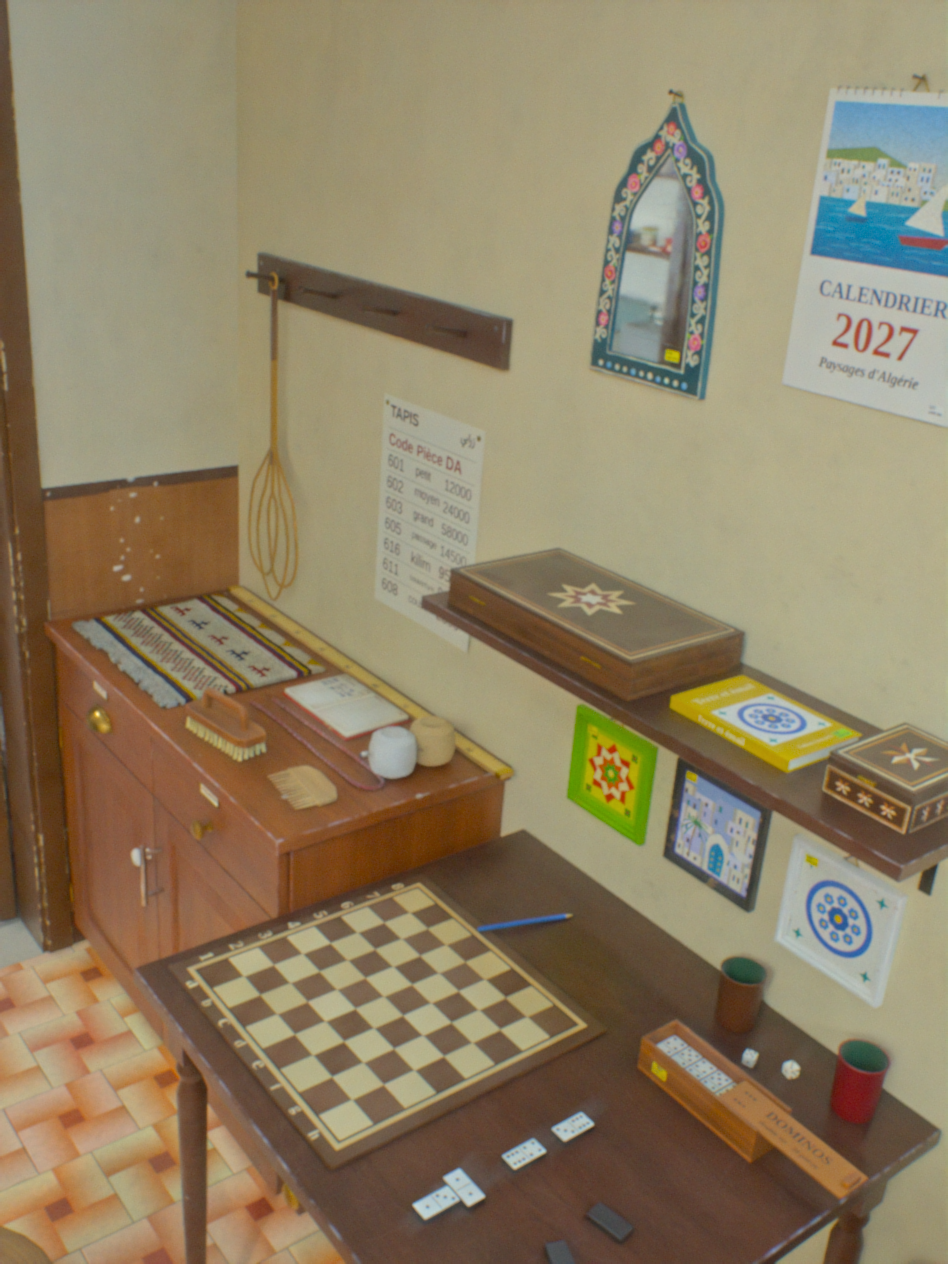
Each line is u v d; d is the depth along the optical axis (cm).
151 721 224.6
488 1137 152.8
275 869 197.5
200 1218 192.8
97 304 247.9
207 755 214.6
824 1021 172.0
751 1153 151.4
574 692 161.8
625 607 172.5
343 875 205.0
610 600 174.6
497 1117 156.0
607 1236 140.6
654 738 151.4
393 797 206.0
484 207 196.4
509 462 203.5
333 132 225.5
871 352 145.8
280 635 263.9
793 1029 175.0
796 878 169.8
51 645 266.3
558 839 212.2
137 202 245.6
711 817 181.1
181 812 224.7
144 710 228.3
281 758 215.4
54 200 236.0
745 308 159.7
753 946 180.2
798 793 138.5
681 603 175.4
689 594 177.0
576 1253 138.2
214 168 252.7
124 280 249.5
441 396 214.7
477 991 176.9
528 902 198.6
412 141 207.7
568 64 176.2
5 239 232.0
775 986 178.2
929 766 135.7
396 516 232.5
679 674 161.7
